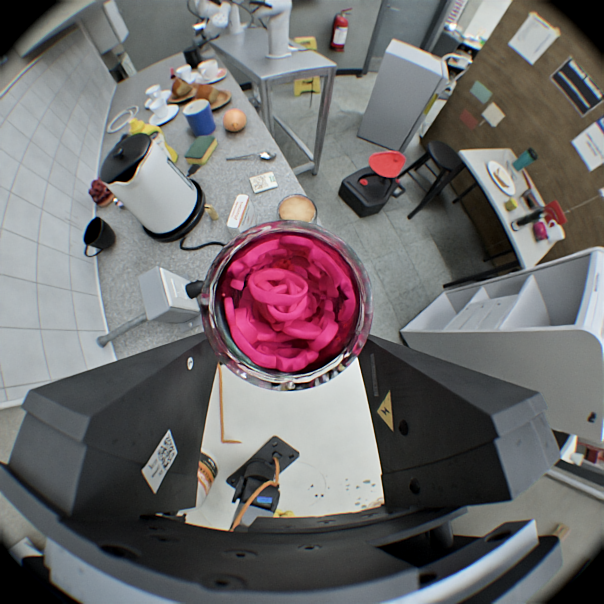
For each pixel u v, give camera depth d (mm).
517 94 523
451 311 1315
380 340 100
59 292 277
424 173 1555
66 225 320
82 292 351
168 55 849
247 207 362
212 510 362
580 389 253
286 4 327
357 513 56
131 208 311
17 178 146
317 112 1587
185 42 805
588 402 223
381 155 1098
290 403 415
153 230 398
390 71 850
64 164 297
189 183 391
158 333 416
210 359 95
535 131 579
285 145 1506
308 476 393
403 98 1018
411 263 1427
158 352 63
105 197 419
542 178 712
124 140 240
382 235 1440
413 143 1604
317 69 603
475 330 657
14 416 101
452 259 1456
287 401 415
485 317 728
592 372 213
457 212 1524
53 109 195
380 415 80
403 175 1412
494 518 430
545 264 546
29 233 200
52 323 241
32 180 192
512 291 783
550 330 335
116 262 430
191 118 407
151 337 414
